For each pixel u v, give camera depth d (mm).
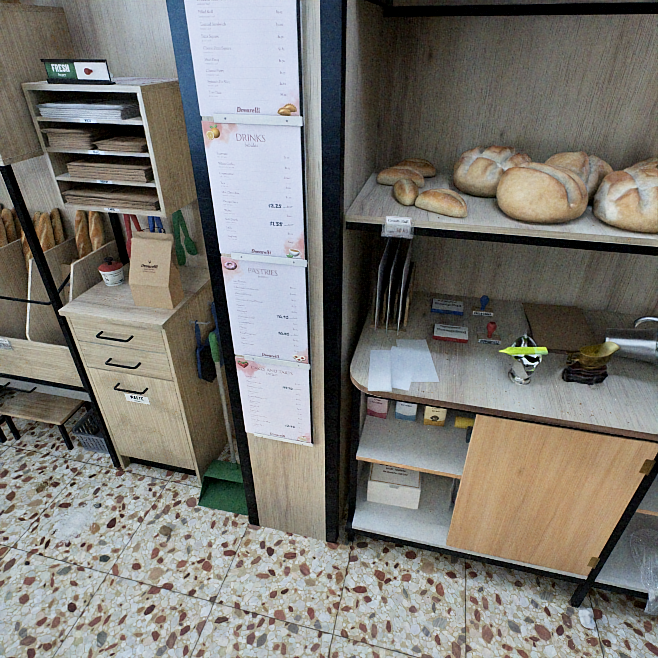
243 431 1626
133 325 1629
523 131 1426
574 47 1286
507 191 1108
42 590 1707
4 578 1745
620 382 1325
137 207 1551
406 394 1283
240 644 1554
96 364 1823
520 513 1460
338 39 913
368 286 1825
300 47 922
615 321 1609
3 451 2281
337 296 1233
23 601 1674
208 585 1722
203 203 1180
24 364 1939
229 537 1887
